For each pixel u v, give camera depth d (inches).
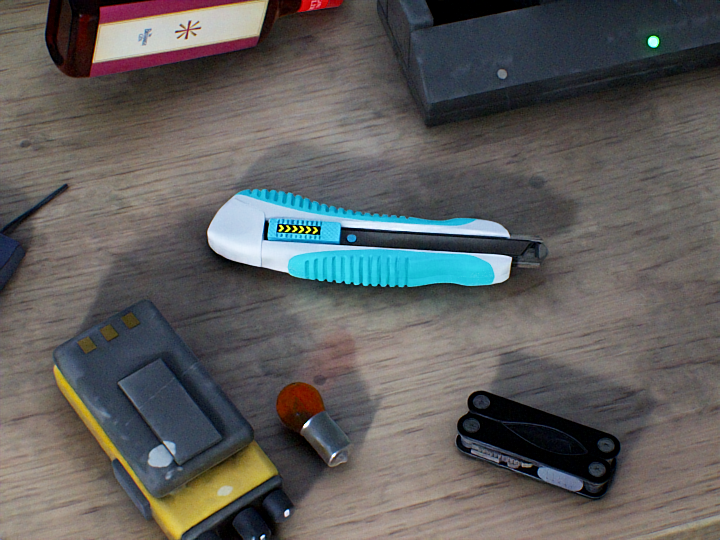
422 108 35.39
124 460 29.43
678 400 31.25
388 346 31.96
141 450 28.90
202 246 33.46
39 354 31.76
